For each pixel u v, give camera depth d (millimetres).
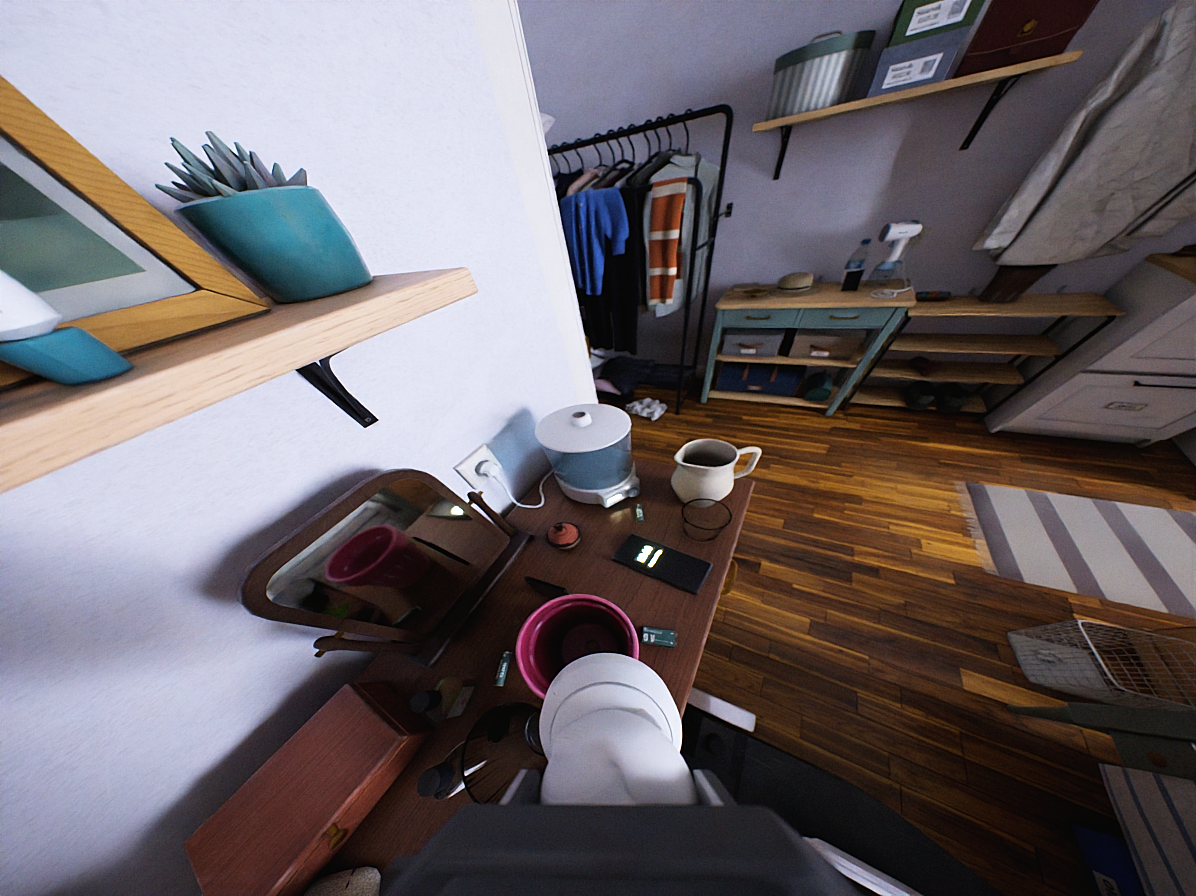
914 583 1170
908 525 1342
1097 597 1055
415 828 350
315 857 315
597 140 1369
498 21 374
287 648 401
